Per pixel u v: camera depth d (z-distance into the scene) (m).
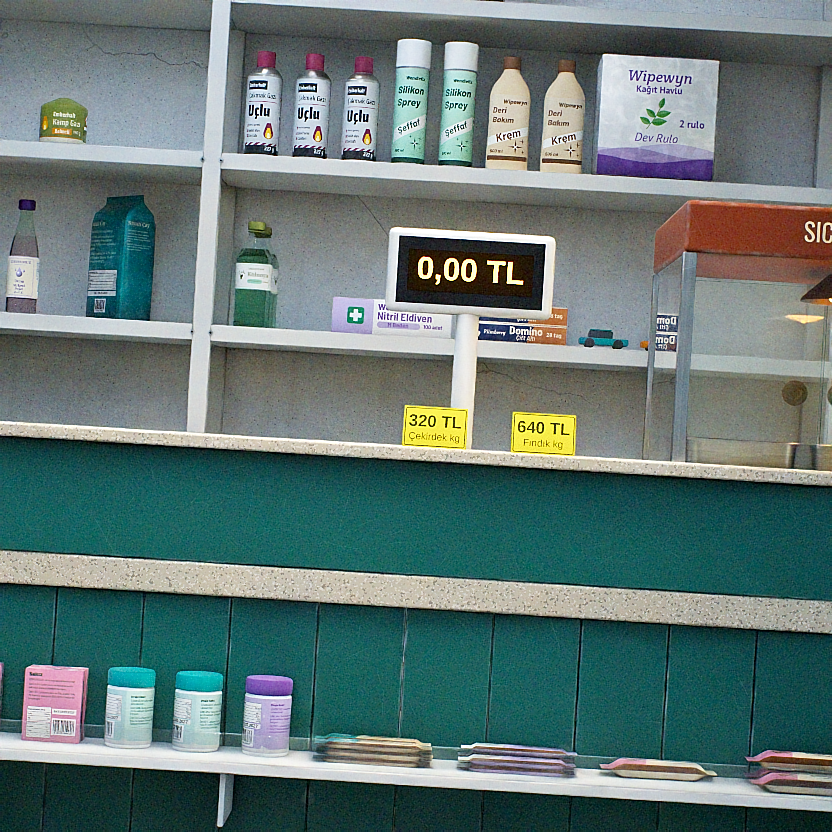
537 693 2.349
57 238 4.304
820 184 4.253
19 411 4.302
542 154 4.000
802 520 2.335
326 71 4.300
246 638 2.353
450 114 3.998
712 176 3.995
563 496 2.338
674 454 2.444
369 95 4.000
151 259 4.168
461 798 2.349
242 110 4.301
